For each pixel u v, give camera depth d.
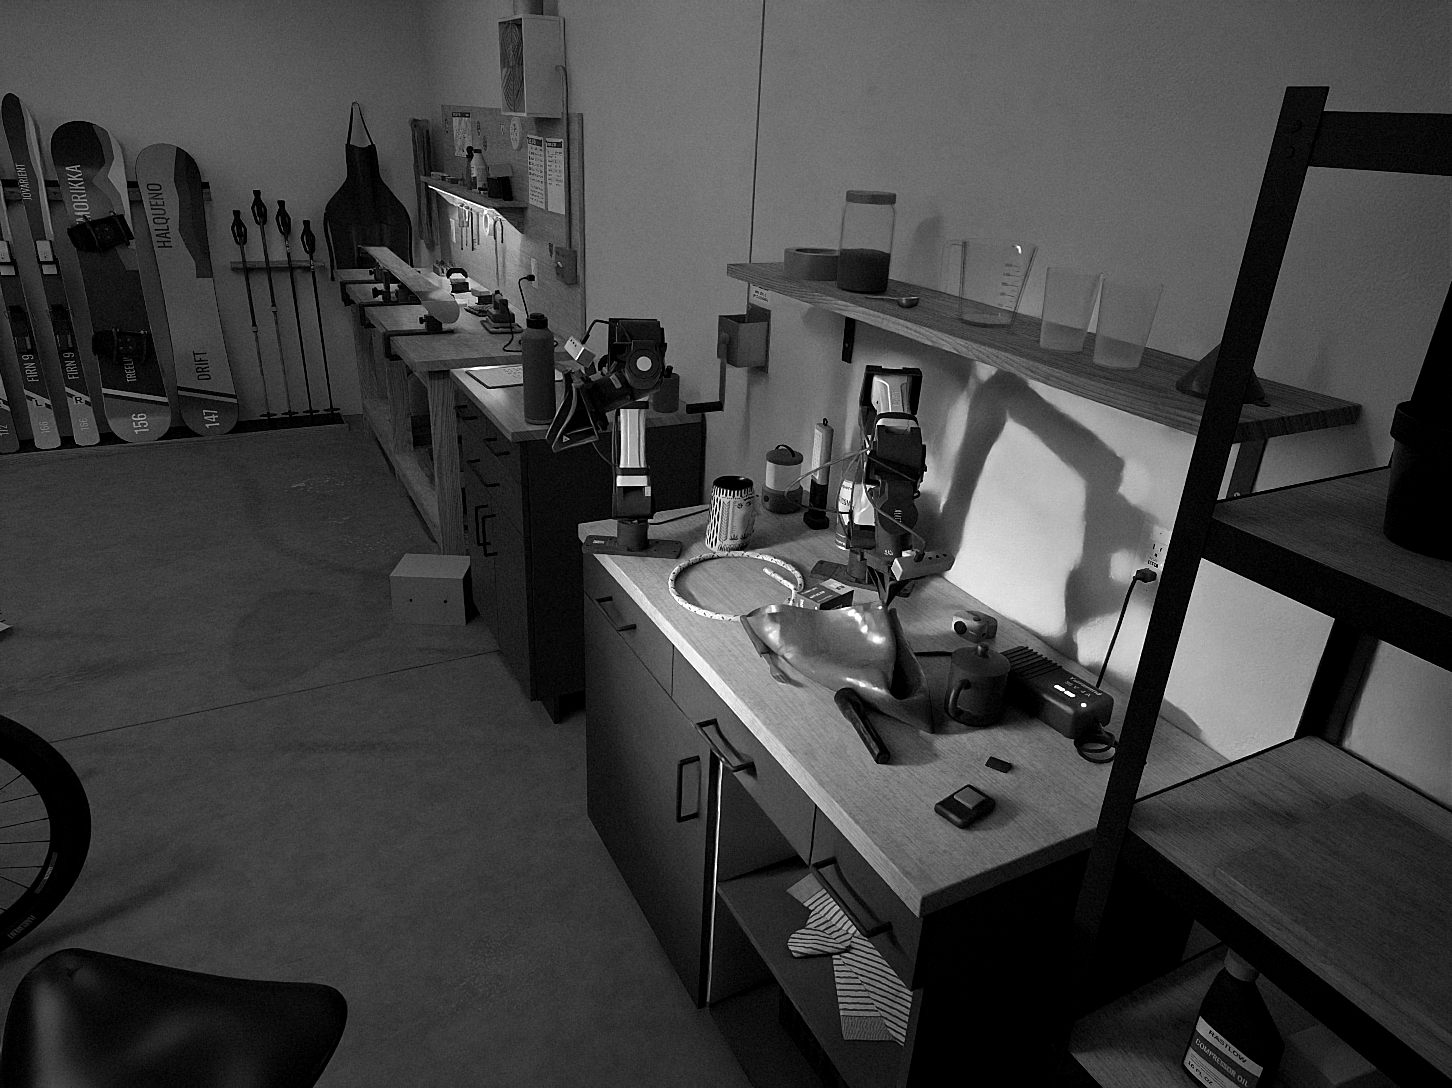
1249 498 0.982
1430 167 0.714
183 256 4.904
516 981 2.063
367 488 4.624
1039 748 1.403
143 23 4.554
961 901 1.166
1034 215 1.574
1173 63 1.315
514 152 3.958
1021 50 1.547
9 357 4.805
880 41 1.850
